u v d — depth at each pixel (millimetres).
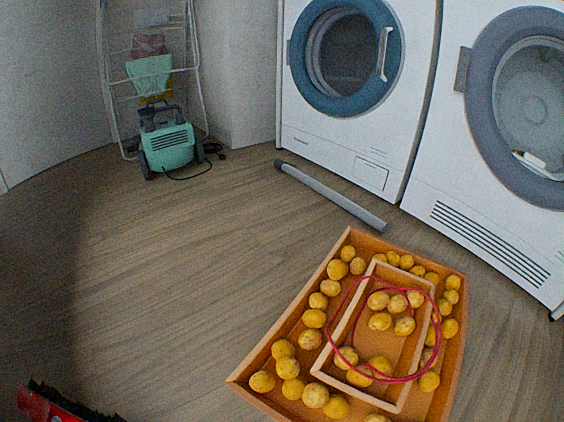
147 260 458
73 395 163
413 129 508
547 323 258
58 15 477
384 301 347
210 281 430
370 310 368
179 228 559
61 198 660
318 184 714
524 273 342
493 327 307
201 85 1141
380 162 635
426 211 560
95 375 216
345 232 510
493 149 328
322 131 779
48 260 393
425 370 237
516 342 258
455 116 403
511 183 316
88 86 928
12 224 477
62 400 125
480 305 359
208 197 688
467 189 441
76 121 981
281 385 265
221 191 720
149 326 327
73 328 273
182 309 368
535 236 308
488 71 273
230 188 737
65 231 501
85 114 1007
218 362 294
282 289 424
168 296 388
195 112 1394
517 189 307
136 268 434
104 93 1026
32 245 420
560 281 246
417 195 569
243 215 617
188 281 424
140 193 700
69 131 972
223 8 676
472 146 396
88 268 407
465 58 305
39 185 765
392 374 264
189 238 531
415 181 560
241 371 255
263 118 1059
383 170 633
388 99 530
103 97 1042
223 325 352
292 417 212
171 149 728
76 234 498
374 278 422
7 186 706
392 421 203
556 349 189
